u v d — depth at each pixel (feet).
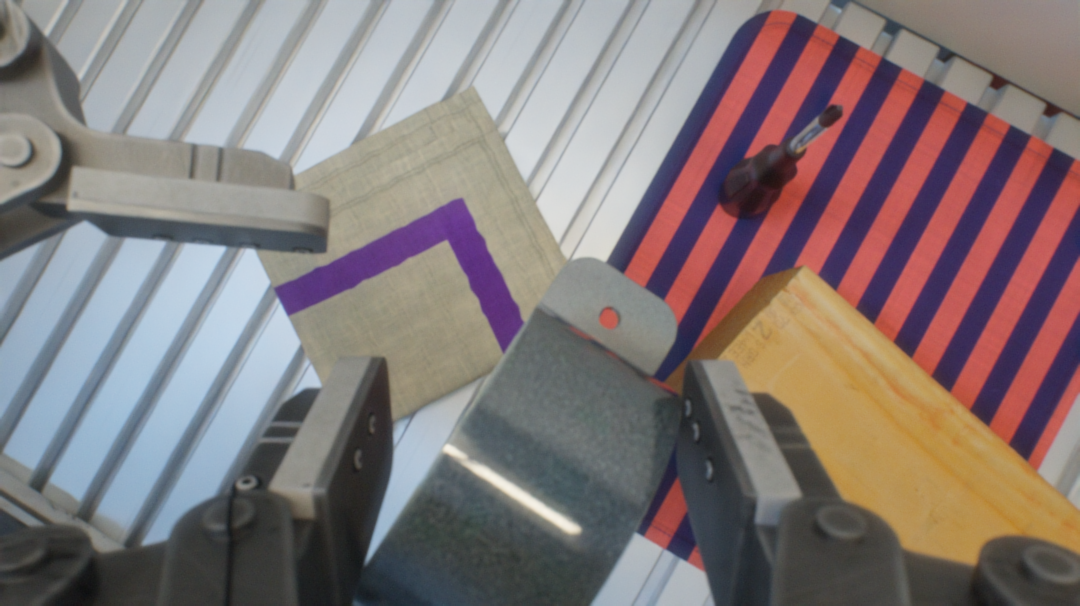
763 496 0.281
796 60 1.380
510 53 1.421
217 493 1.398
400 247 1.393
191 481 1.399
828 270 1.352
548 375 0.351
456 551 0.325
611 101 1.406
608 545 0.325
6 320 1.458
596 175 1.399
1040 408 1.319
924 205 1.351
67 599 0.233
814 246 1.356
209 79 1.471
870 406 1.046
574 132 1.409
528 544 0.323
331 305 1.392
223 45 1.456
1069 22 1.158
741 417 0.332
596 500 0.329
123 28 1.498
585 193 1.397
